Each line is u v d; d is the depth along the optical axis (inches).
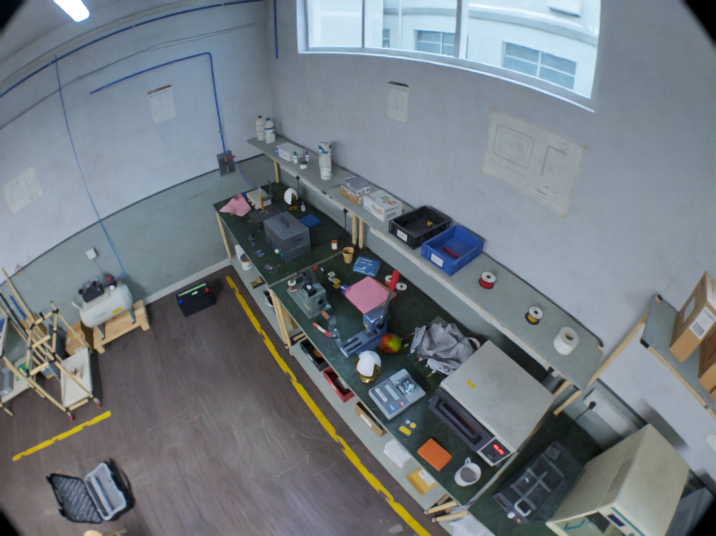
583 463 40.04
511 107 38.38
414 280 78.18
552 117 33.72
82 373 76.62
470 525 50.03
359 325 68.31
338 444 75.79
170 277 113.62
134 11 48.62
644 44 16.06
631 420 35.49
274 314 102.63
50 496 41.92
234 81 87.48
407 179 64.95
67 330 88.17
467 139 48.06
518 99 36.71
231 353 96.85
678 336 19.94
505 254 51.86
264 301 108.02
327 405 84.68
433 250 50.19
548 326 41.56
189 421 77.38
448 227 57.95
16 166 48.25
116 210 84.78
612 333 37.25
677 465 19.06
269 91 97.58
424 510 60.57
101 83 57.98
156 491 58.59
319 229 94.92
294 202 100.66
